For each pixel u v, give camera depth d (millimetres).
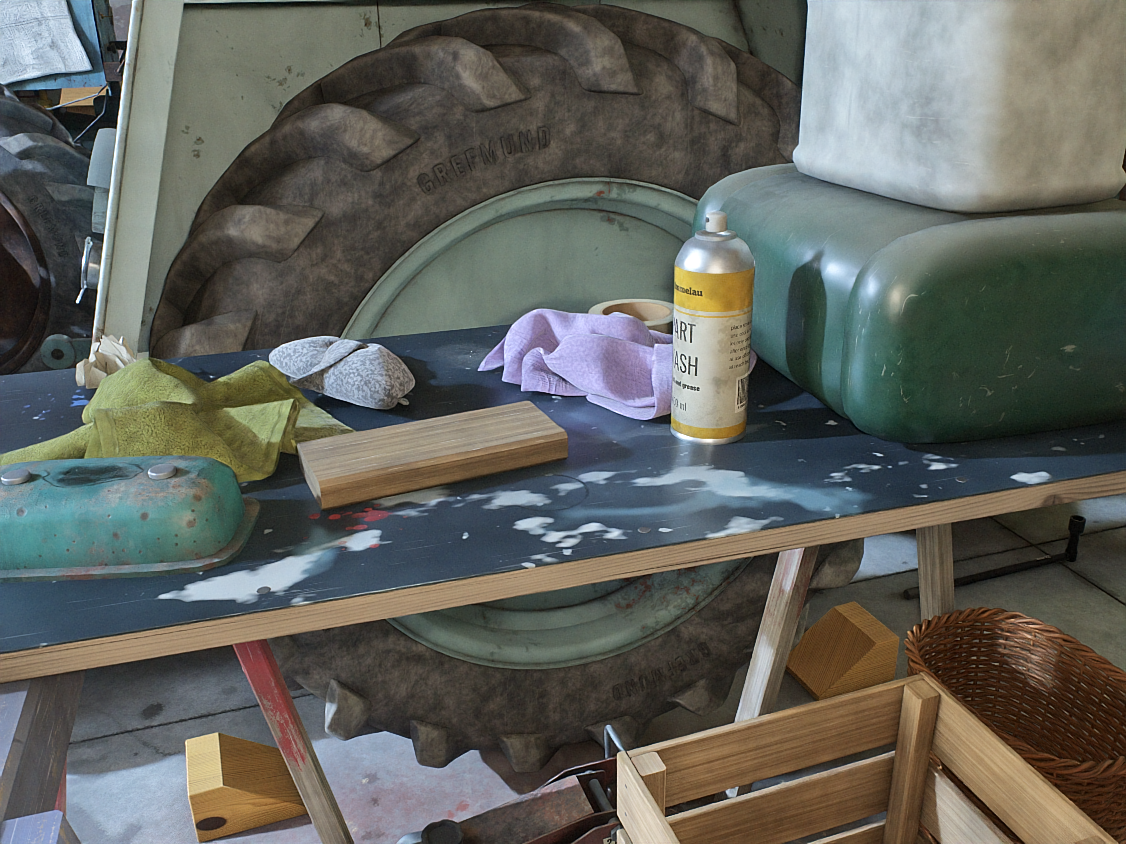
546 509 734
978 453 810
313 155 1174
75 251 2620
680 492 755
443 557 672
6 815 503
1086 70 756
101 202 1225
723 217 788
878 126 840
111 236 1095
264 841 1516
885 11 810
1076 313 779
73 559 659
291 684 1496
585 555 671
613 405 916
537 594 1594
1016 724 1538
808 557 1398
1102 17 743
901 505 729
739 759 1235
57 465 707
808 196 912
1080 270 765
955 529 2373
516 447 785
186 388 857
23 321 2802
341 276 1213
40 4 3138
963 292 744
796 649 1888
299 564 667
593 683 1570
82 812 1578
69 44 3195
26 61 3174
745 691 1507
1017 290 756
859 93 858
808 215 871
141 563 662
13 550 655
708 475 782
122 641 601
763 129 1311
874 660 1808
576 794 1403
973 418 791
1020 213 804
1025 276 754
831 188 923
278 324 1203
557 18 1203
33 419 919
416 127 1173
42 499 660
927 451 816
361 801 1590
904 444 829
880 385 764
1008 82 739
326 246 1187
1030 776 1133
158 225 1521
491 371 1017
